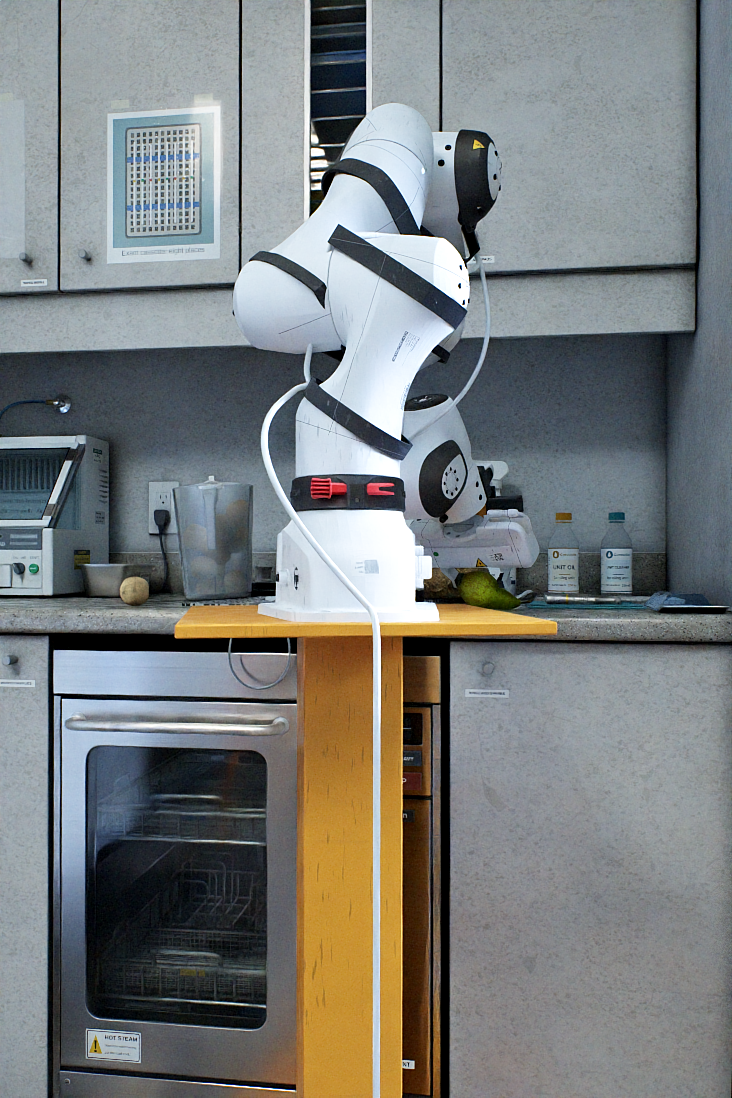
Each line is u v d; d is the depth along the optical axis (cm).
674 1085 133.4
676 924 133.4
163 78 174.7
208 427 208.2
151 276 174.9
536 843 136.3
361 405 94.4
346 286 94.1
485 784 137.3
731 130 139.7
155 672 143.6
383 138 105.6
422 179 106.4
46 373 213.7
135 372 210.6
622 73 162.7
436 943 137.7
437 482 121.1
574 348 196.7
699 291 161.7
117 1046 144.5
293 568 94.2
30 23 178.6
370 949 95.0
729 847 132.4
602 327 165.0
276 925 141.0
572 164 163.9
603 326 165.0
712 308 151.9
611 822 134.7
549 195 164.5
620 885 134.5
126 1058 144.3
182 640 162.0
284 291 96.6
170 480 209.4
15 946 147.9
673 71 161.5
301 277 95.2
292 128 171.1
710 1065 132.7
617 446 195.4
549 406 197.4
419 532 140.0
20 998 147.7
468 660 137.7
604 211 163.1
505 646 137.0
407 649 146.2
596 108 163.3
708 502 154.7
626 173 162.6
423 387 201.3
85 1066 145.3
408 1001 138.1
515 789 136.7
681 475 177.3
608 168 163.0
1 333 181.4
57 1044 146.2
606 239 163.0
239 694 141.7
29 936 147.5
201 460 208.4
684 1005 133.2
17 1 179.0
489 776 137.3
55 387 213.4
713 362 151.2
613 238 162.9
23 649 147.8
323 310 95.7
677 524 181.2
